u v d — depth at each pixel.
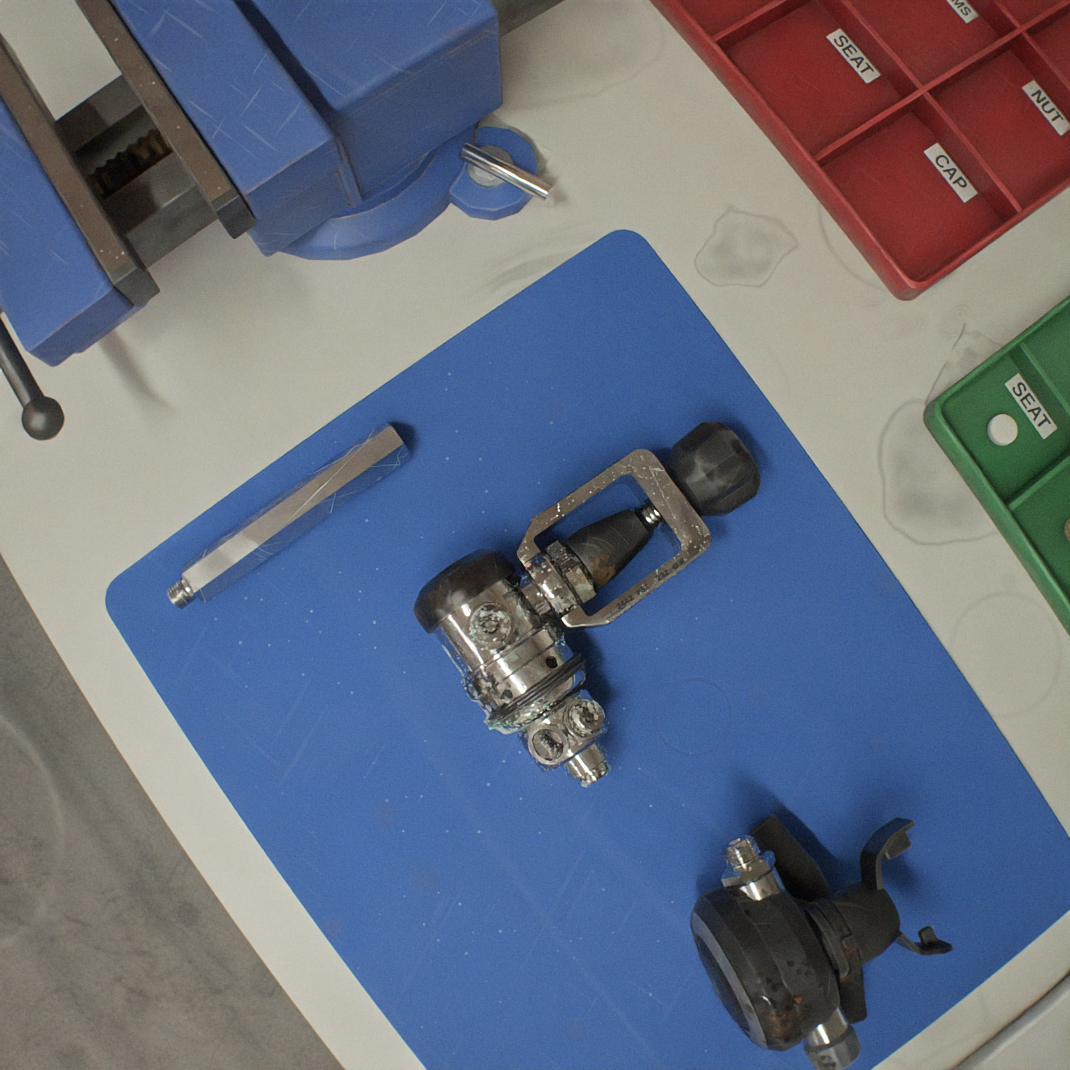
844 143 0.473
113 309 0.363
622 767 0.457
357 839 0.452
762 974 0.379
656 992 0.445
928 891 0.451
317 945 0.449
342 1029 0.444
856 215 0.468
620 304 0.481
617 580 0.466
